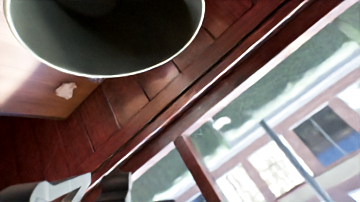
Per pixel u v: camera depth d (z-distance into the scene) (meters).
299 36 0.541
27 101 0.698
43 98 0.722
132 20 0.455
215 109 0.634
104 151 0.724
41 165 0.881
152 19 0.445
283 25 0.552
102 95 0.790
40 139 0.916
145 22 0.448
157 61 0.414
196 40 0.644
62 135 0.853
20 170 0.933
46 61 0.286
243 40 0.582
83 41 0.384
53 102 0.759
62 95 0.724
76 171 0.768
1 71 0.584
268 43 0.574
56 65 0.300
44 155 0.883
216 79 0.591
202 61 0.613
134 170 0.700
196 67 0.618
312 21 0.533
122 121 0.721
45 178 0.851
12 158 0.977
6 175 0.965
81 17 0.425
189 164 0.620
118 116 0.734
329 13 0.522
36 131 0.940
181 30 0.415
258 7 0.565
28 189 0.149
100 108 0.782
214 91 0.620
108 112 0.759
